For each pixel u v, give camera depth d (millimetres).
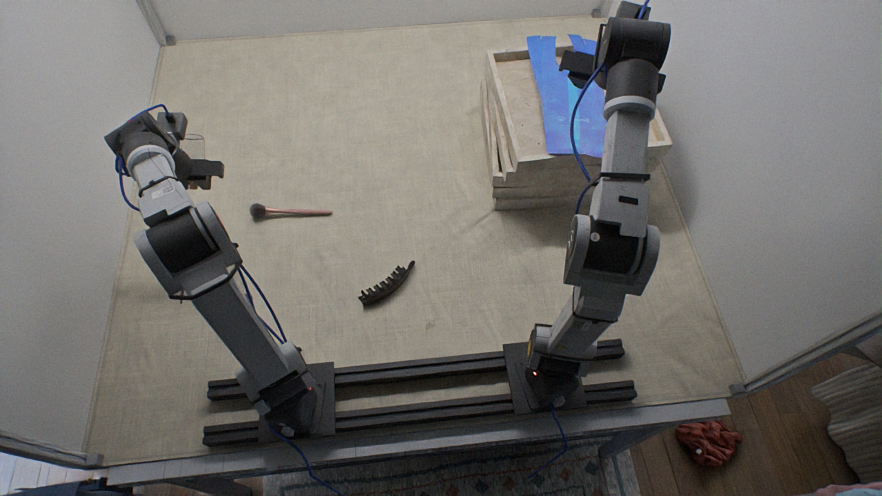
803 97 805
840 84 737
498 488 1694
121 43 1203
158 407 968
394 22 1447
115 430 948
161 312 1055
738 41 942
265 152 1248
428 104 1325
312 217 1164
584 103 1078
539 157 1016
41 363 850
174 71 1368
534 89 1137
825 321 802
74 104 1003
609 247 600
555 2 1447
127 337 1030
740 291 1000
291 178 1213
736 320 1021
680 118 1154
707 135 1060
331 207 1177
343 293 1080
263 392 799
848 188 740
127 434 945
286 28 1426
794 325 868
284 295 1076
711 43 1020
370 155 1247
